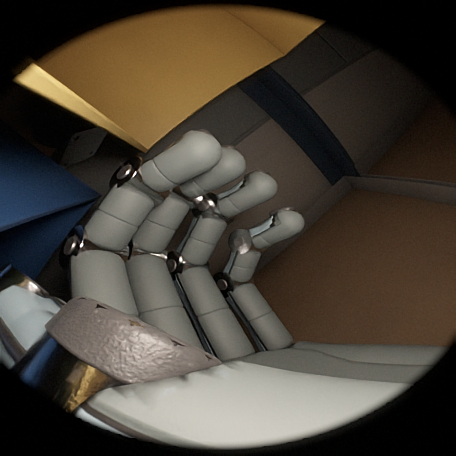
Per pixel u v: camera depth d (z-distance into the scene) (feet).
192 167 0.179
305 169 1.030
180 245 0.294
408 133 0.975
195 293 0.244
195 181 0.233
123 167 0.195
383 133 1.050
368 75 0.866
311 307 0.725
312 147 0.943
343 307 0.627
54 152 0.687
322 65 0.804
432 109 0.893
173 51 0.316
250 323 0.249
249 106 0.843
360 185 0.987
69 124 0.415
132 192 0.185
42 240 0.413
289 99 0.765
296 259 1.000
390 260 0.619
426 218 0.597
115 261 0.176
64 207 0.257
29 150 0.304
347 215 0.958
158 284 0.210
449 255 0.446
